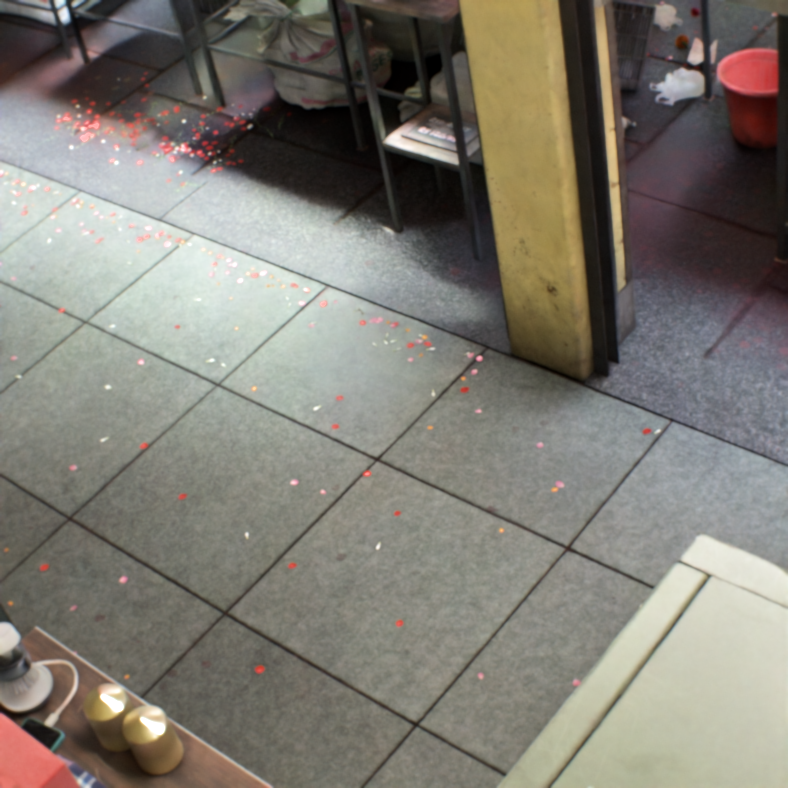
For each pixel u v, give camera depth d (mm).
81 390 3783
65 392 3788
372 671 2944
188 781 1921
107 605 3196
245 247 4143
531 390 3499
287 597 3132
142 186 4493
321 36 4512
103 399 3740
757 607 615
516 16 2822
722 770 558
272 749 2835
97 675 2087
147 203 4412
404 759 2769
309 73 4357
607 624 2935
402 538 3208
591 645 2902
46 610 3212
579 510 3183
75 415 3710
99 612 3184
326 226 4154
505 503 3236
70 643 3127
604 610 2963
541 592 3028
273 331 3834
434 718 2831
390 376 3622
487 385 3539
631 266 3465
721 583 629
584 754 575
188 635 3094
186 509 3386
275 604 3122
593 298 3328
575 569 3059
